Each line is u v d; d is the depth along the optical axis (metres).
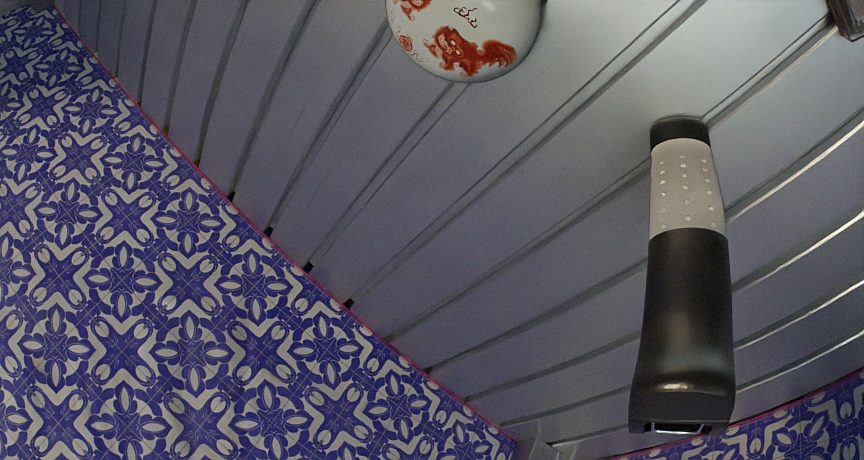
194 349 0.364
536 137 0.280
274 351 0.408
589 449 0.449
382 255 0.397
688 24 0.184
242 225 0.455
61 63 0.398
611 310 0.319
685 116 0.214
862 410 0.199
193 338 0.369
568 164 0.267
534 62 0.239
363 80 0.297
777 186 0.206
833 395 0.239
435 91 0.279
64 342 0.291
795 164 0.198
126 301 0.346
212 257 0.419
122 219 0.378
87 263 0.337
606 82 0.237
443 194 0.326
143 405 0.311
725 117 0.203
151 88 0.412
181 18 0.333
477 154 0.293
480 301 0.376
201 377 0.355
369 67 0.302
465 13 0.204
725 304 0.131
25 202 0.316
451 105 0.280
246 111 0.366
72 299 0.313
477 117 0.277
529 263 0.328
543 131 0.275
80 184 0.363
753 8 0.160
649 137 0.232
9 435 0.216
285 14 0.289
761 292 0.246
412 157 0.318
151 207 0.403
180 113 0.412
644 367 0.125
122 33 0.382
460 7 0.202
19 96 0.346
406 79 0.282
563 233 0.301
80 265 0.332
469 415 0.487
